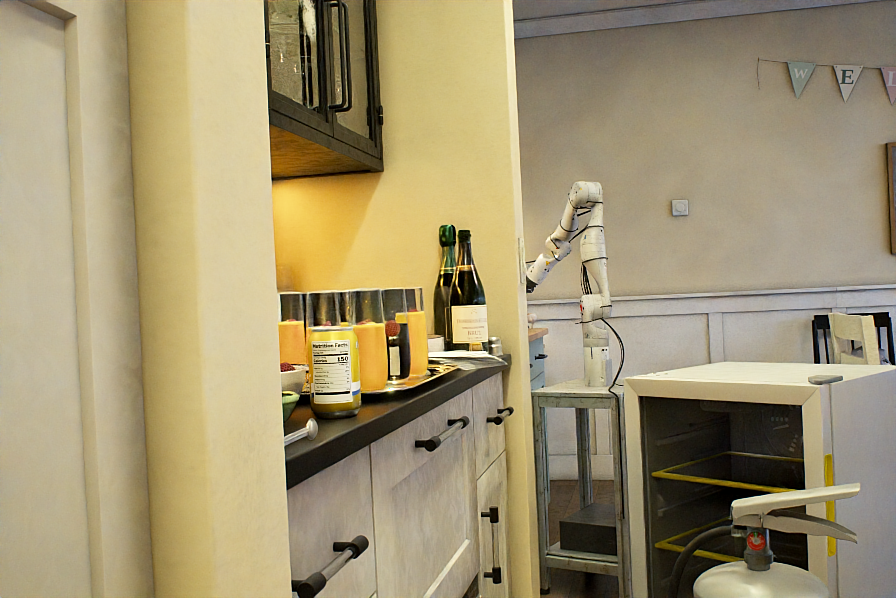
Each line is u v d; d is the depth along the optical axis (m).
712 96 4.859
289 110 1.692
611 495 4.619
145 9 0.665
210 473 0.661
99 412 0.611
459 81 2.238
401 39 2.270
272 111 1.615
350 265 2.308
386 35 2.278
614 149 4.979
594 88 4.998
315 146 1.863
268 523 0.753
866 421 1.902
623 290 4.979
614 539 3.070
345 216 2.309
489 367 1.920
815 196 4.749
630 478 2.110
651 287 4.945
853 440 1.856
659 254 4.933
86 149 0.609
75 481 0.592
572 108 5.027
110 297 0.629
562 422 5.059
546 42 5.054
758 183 4.812
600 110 4.993
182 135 0.660
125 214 0.652
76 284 0.603
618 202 4.978
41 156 0.574
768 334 4.808
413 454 1.388
